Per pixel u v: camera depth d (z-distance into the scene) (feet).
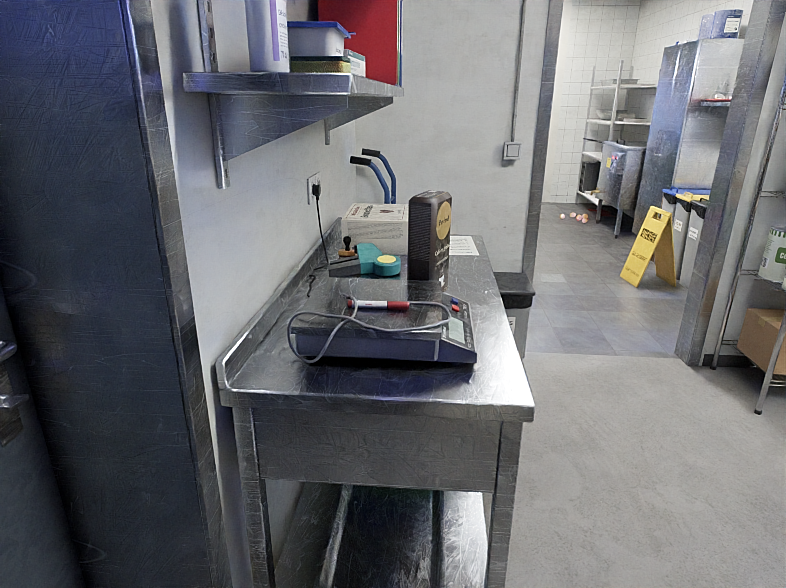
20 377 2.779
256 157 3.858
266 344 3.813
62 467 3.057
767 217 8.407
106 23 2.172
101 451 2.991
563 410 8.017
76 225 2.506
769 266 8.063
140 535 3.203
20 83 2.287
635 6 21.177
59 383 2.844
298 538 4.747
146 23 2.288
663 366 9.374
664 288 13.267
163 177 2.478
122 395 2.839
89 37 2.197
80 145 2.365
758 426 7.671
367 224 5.906
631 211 21.359
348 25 5.253
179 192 2.717
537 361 9.507
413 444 3.345
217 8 3.095
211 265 3.142
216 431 3.307
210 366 3.181
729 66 13.571
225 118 3.071
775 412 8.021
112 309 2.654
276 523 4.732
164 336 2.687
